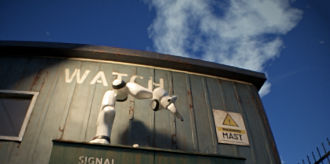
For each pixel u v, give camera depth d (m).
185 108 2.442
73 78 2.407
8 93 2.178
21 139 1.932
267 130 2.486
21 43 2.419
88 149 1.560
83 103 2.258
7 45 2.375
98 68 2.541
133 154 1.598
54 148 1.520
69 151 1.528
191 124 2.335
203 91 2.632
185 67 2.708
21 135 1.949
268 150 2.337
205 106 2.510
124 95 2.077
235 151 2.252
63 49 2.475
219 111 2.493
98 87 2.399
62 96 2.263
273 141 2.408
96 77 2.461
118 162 1.548
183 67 2.709
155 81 2.583
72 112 2.181
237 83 2.830
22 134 1.955
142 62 2.655
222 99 2.612
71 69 2.481
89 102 2.267
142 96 2.001
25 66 2.399
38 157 1.887
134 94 1.996
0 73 2.303
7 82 2.251
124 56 2.584
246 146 2.319
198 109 2.468
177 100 2.484
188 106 2.465
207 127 2.358
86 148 1.561
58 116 2.131
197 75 2.766
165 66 2.701
